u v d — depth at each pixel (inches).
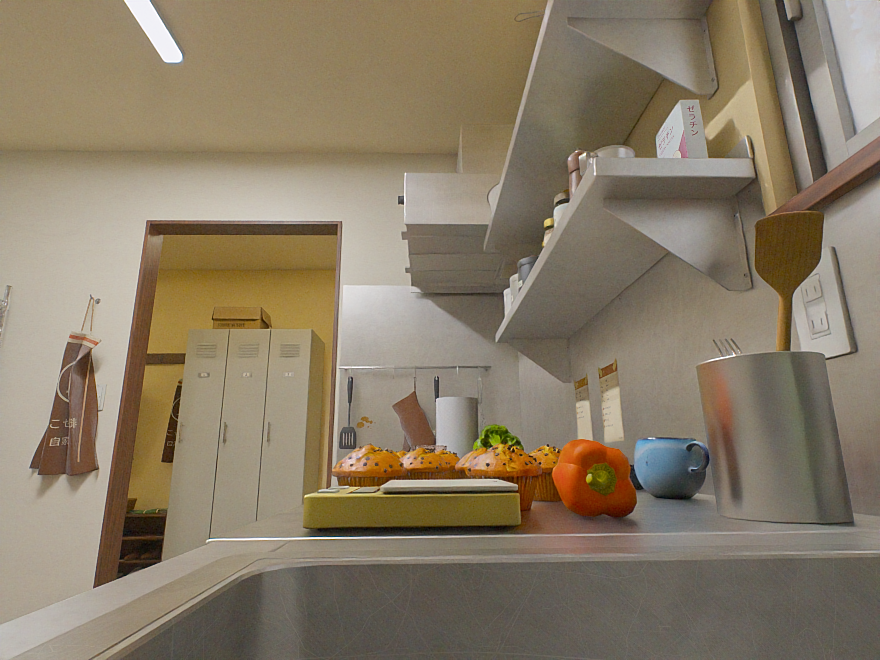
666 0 30.69
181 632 7.51
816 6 25.36
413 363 95.60
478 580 11.29
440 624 11.05
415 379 94.87
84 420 90.55
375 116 95.15
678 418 35.19
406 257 100.91
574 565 11.42
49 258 98.96
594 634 11.08
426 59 81.70
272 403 140.94
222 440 138.14
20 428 90.96
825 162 24.64
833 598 11.38
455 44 78.79
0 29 75.33
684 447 27.35
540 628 11.08
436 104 92.08
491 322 97.97
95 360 94.30
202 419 139.38
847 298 21.06
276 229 104.05
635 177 26.64
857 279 20.57
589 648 11.01
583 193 28.54
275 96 89.69
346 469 22.54
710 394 19.82
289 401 141.19
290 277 170.52
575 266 38.92
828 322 21.76
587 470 19.11
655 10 31.37
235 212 102.36
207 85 86.92
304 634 10.88
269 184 104.09
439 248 81.43
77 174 103.54
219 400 140.77
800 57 26.35
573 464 19.36
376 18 74.02
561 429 65.65
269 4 71.60
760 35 28.02
